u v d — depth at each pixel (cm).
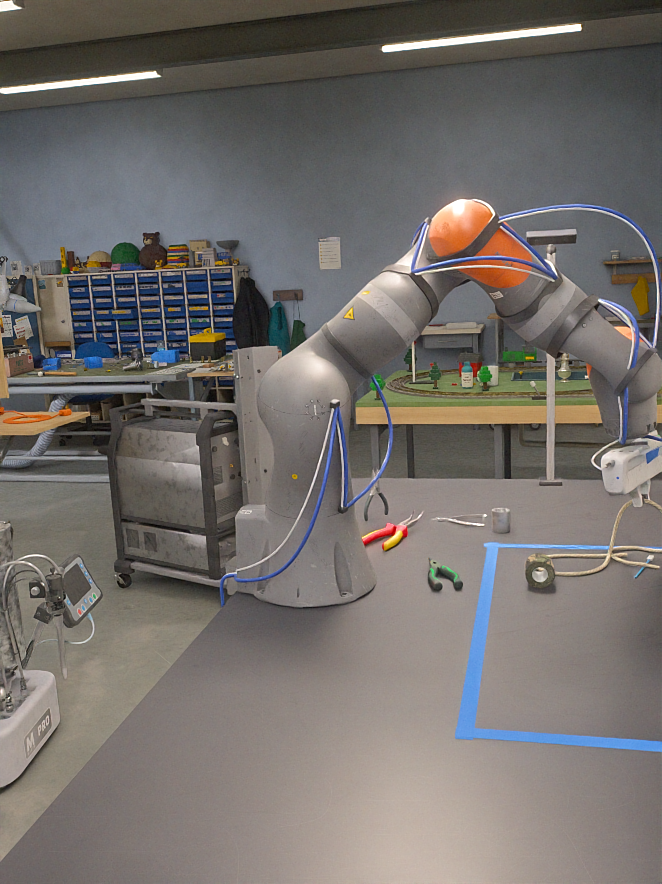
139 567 396.3
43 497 584.9
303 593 151.4
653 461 165.0
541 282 151.2
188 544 377.4
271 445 373.1
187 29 599.2
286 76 760.5
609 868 83.3
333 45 580.1
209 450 361.7
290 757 105.0
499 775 99.3
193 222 829.2
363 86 766.2
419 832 90.0
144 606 380.9
